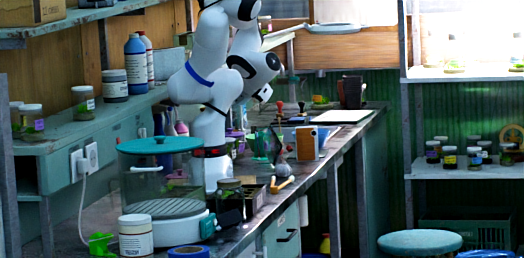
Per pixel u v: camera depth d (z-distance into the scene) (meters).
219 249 4.071
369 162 6.373
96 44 5.029
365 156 6.280
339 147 5.606
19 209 4.224
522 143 6.546
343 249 7.087
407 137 6.348
